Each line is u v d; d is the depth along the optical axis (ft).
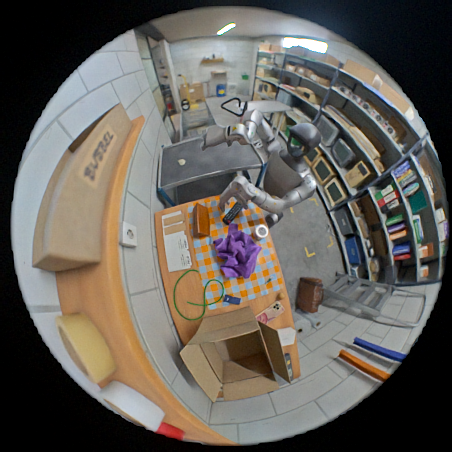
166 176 2.474
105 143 0.335
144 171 2.036
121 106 0.373
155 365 0.734
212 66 6.009
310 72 2.173
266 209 1.634
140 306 1.125
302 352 1.956
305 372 1.213
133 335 0.261
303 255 4.777
